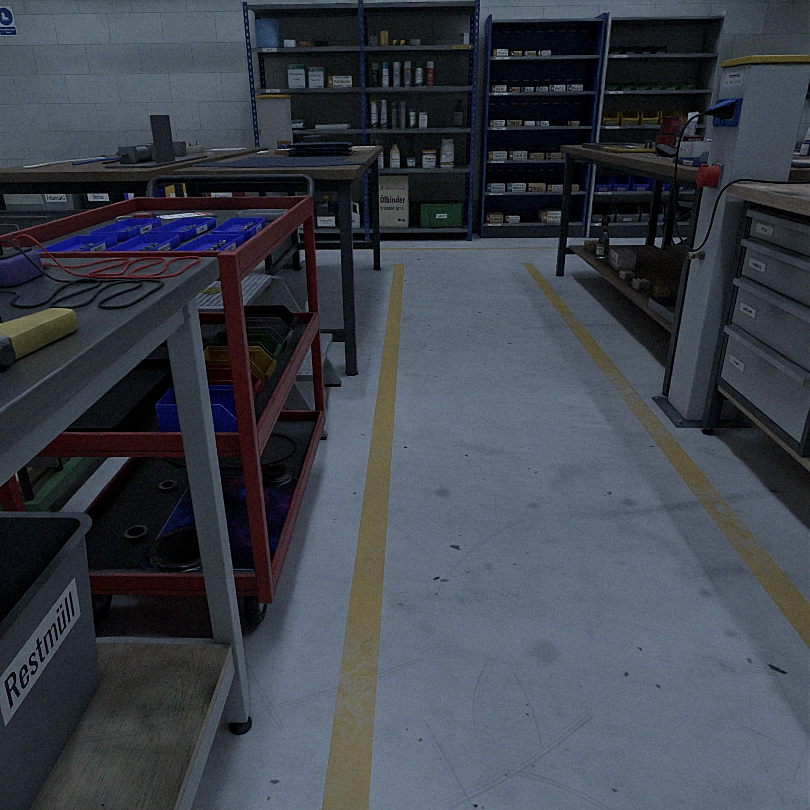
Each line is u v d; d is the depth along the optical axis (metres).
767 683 1.358
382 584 1.659
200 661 1.129
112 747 0.975
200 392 0.976
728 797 1.132
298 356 1.687
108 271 0.876
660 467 2.196
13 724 0.830
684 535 1.839
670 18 5.595
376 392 2.824
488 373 3.019
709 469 2.180
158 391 1.506
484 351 3.304
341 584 1.661
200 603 1.601
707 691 1.341
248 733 1.260
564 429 2.471
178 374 0.964
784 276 1.896
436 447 2.347
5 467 0.522
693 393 2.460
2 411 0.458
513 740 1.240
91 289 0.783
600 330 3.607
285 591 1.639
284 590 1.642
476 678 1.378
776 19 5.901
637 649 1.448
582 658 1.426
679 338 2.563
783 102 2.062
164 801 0.897
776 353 1.937
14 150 6.508
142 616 1.561
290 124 4.919
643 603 1.585
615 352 3.269
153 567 1.464
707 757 1.203
